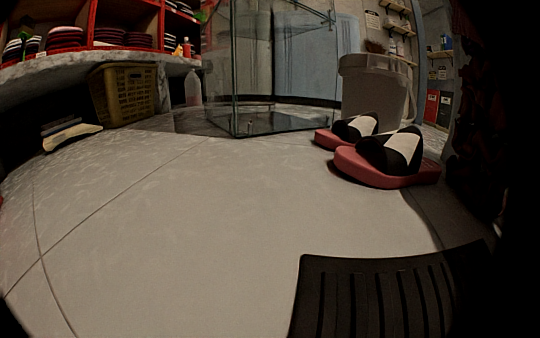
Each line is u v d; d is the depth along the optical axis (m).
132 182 0.196
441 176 0.153
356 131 0.258
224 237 0.120
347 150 0.221
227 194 0.174
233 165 0.239
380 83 0.320
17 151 0.310
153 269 0.088
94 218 0.124
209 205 0.157
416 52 0.725
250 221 0.136
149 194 0.172
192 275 0.088
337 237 0.109
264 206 0.154
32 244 0.056
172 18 1.024
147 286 0.075
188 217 0.141
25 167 0.248
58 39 0.273
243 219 0.139
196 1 1.259
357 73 0.359
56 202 0.132
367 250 0.089
